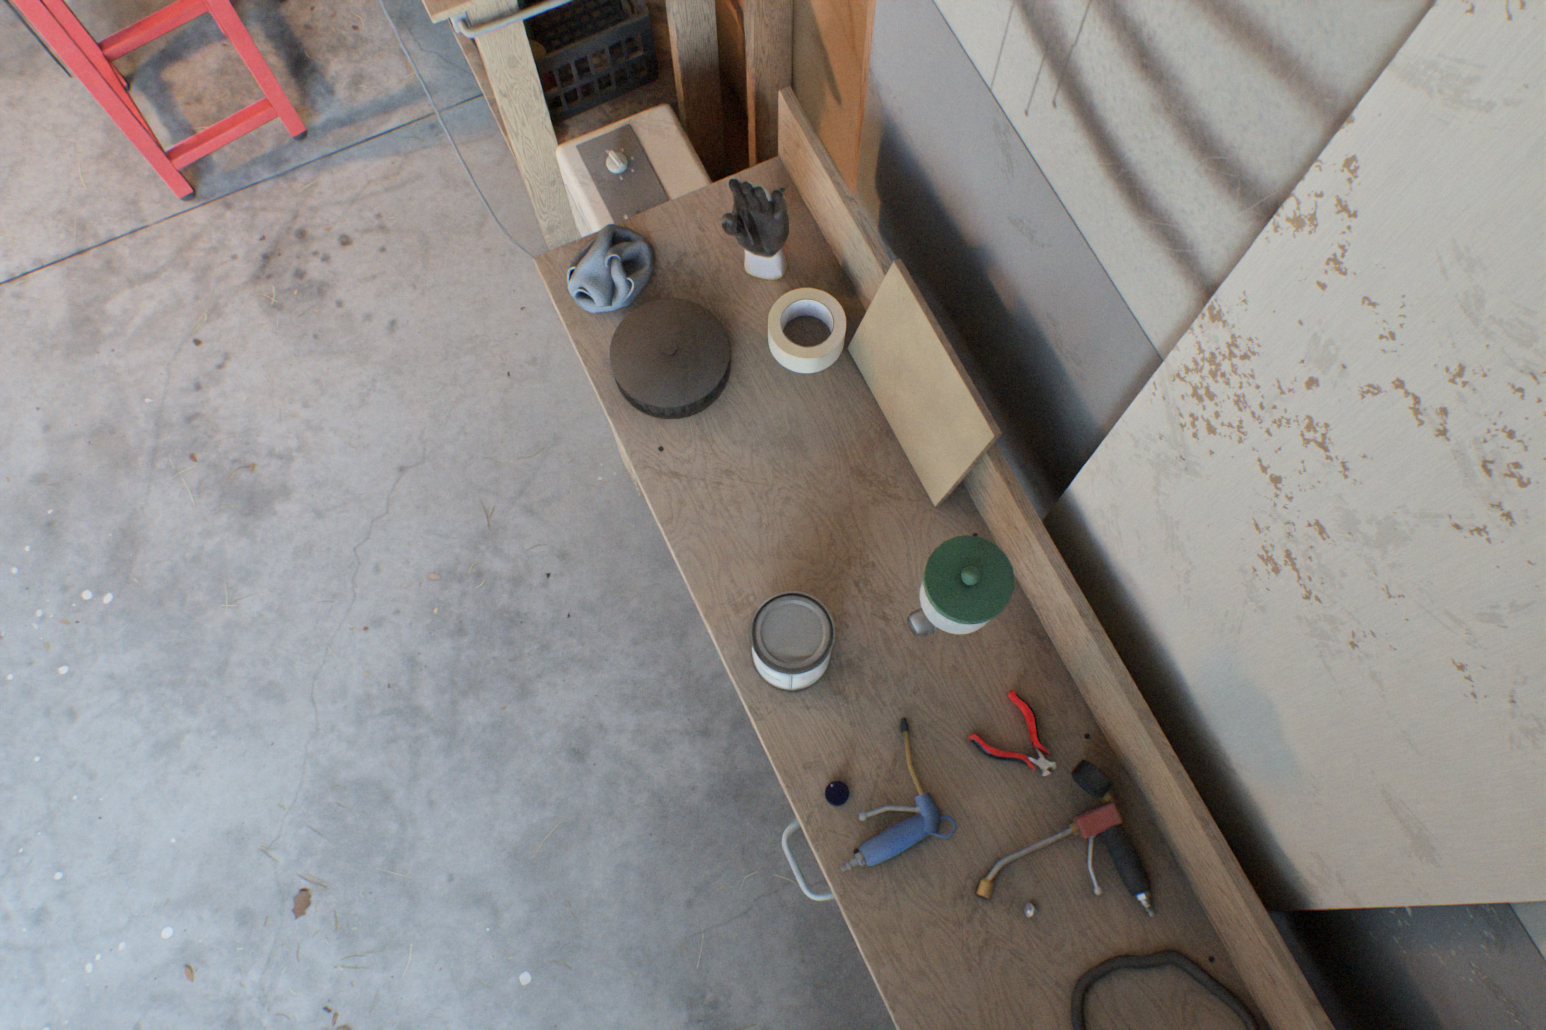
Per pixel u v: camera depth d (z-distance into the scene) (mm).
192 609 2598
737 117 2927
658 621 2582
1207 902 1525
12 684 2551
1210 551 1304
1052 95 1303
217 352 2786
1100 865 1575
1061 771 1612
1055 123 1323
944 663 1659
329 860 2435
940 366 1590
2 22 3076
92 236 2883
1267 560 1205
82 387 2762
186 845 2446
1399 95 814
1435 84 783
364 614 2592
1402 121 821
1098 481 1490
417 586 2610
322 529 2652
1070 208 1374
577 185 2317
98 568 2628
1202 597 1363
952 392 1584
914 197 1824
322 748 2504
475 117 2978
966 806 1599
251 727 2519
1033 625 1674
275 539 2646
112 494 2681
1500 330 816
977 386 1920
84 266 2858
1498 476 872
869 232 1686
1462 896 1130
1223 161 1071
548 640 2571
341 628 2583
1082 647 1555
